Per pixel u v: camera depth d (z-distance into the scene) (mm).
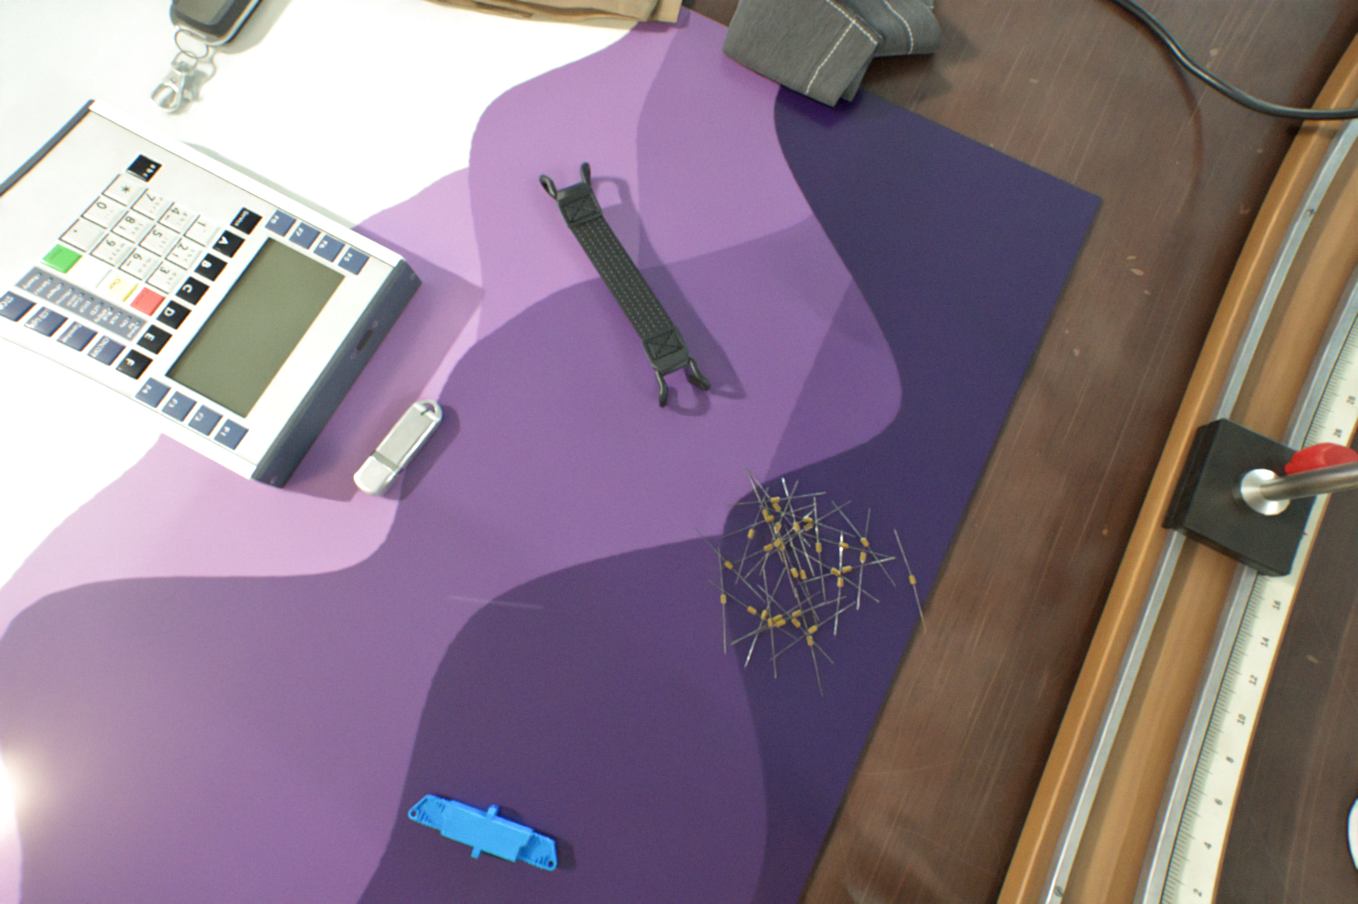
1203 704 361
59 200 410
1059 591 402
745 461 412
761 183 453
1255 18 490
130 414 383
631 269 420
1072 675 392
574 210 427
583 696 381
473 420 413
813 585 397
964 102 473
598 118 461
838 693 384
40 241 404
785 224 447
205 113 453
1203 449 384
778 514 405
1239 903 370
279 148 450
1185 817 356
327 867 360
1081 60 482
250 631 384
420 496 402
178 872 359
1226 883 372
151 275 402
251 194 415
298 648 383
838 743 379
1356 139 444
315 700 377
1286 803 381
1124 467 419
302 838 362
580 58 470
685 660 386
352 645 384
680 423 416
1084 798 350
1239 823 378
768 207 449
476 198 445
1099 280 446
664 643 388
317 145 451
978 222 450
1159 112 474
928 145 462
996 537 408
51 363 388
